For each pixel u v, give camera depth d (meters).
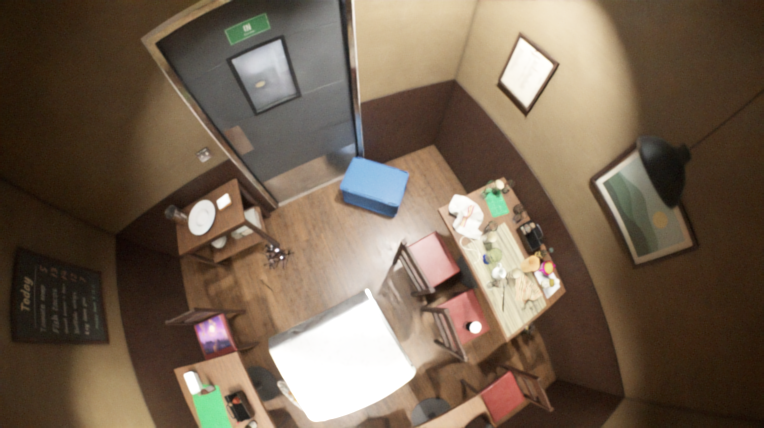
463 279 2.304
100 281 1.004
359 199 2.443
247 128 1.491
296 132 1.787
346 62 1.389
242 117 1.383
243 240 2.122
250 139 1.597
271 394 1.864
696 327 0.373
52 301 0.475
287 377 1.162
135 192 1.224
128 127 0.830
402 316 2.200
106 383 0.645
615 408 0.843
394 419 1.817
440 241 1.965
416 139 2.604
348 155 2.412
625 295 0.953
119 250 1.354
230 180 1.790
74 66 0.320
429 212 2.568
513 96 1.381
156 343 1.381
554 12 0.719
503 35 1.153
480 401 1.266
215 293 2.230
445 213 1.755
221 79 1.048
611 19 0.457
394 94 1.811
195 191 1.644
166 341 1.526
